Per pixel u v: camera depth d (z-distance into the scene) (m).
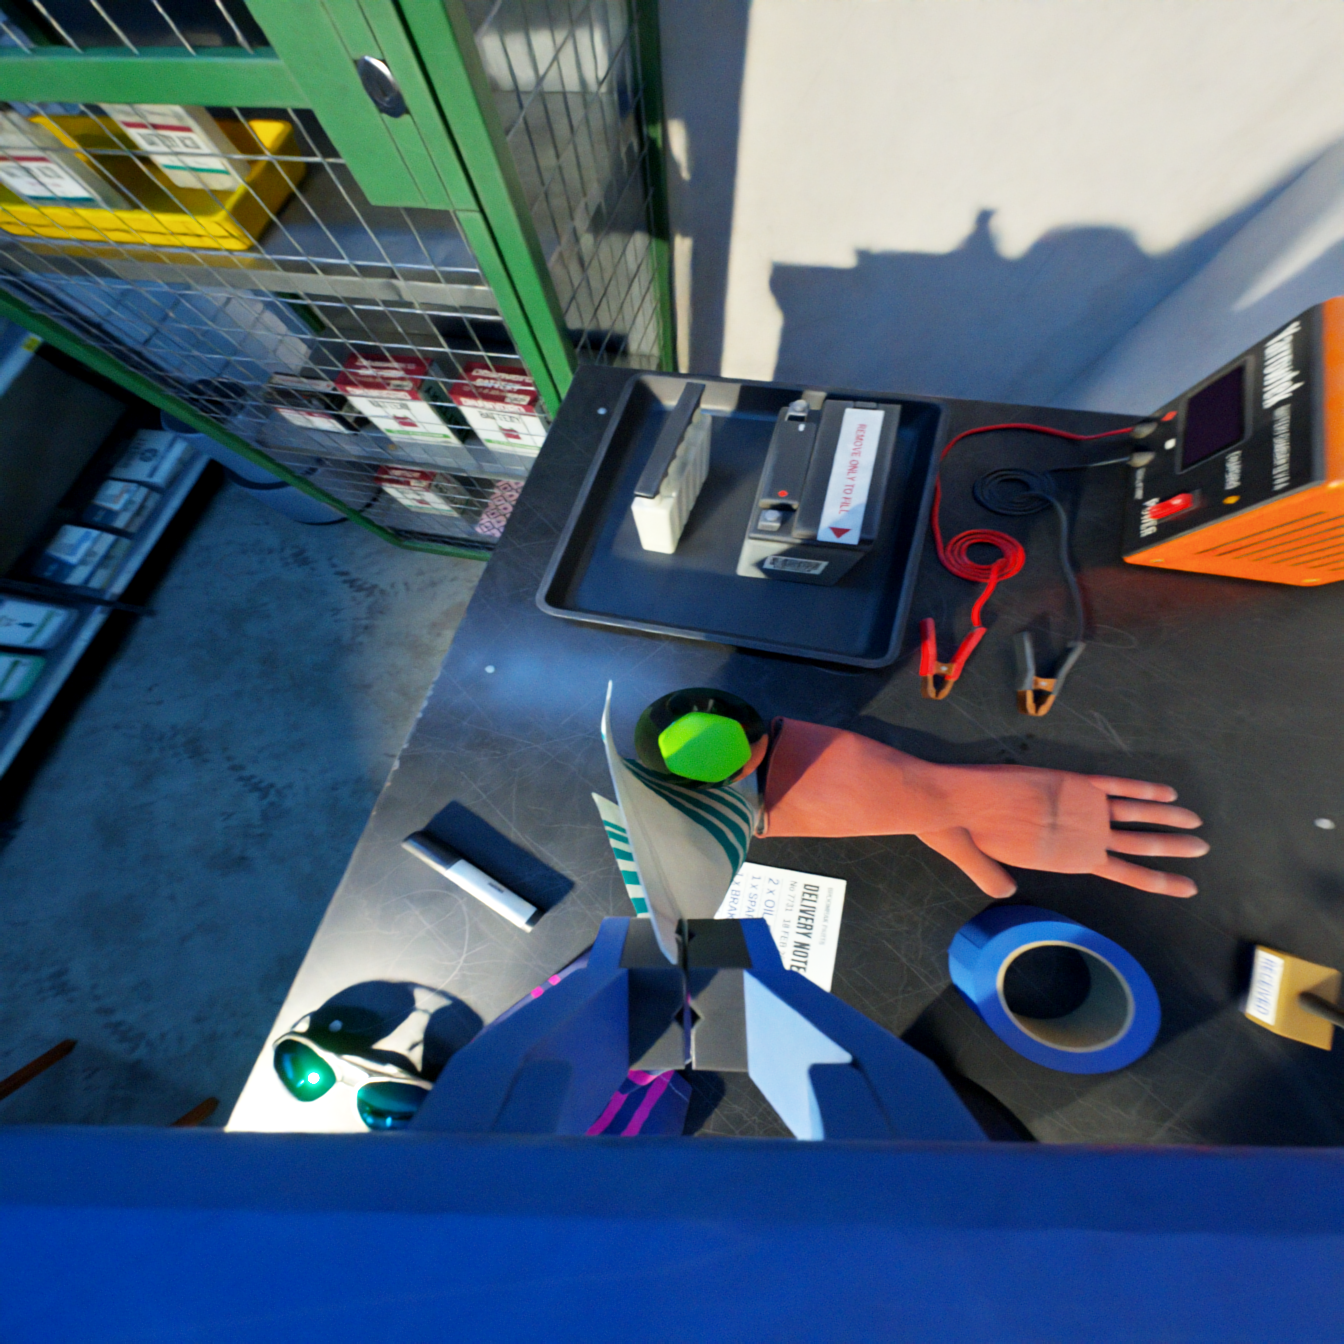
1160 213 0.544
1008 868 0.304
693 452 0.314
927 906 0.301
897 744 0.330
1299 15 0.396
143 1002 1.131
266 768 1.266
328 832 1.206
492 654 0.372
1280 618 0.332
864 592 0.358
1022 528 0.366
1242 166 0.493
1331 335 0.254
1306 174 0.483
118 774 1.295
